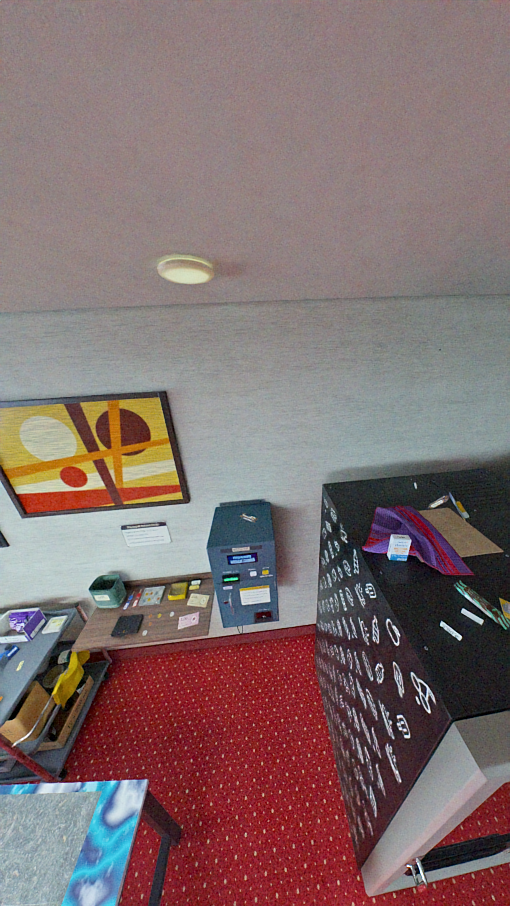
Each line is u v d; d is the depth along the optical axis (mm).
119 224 361
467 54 166
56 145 221
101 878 670
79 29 142
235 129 217
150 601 1387
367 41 157
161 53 157
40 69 160
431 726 436
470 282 817
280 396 1127
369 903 915
